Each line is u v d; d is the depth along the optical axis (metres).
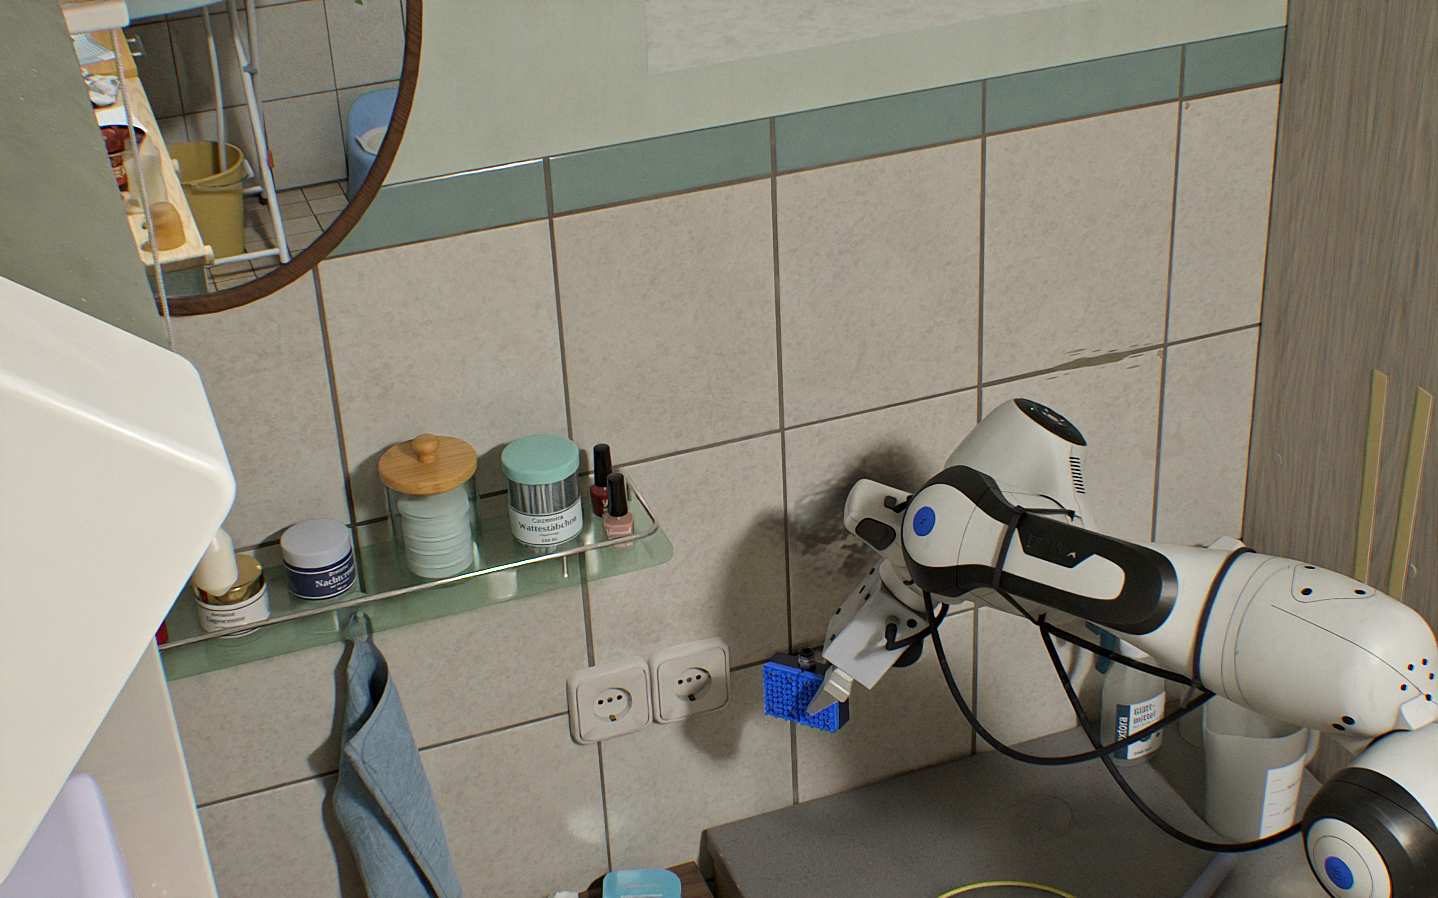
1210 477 2.224
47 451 0.441
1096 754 1.653
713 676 2.094
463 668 2.002
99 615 0.462
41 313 0.471
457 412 1.878
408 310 1.817
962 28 1.883
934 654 2.200
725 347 1.945
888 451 2.062
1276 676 1.461
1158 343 2.120
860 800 2.211
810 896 2.089
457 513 1.822
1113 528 2.208
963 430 2.083
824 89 1.862
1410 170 1.866
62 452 0.442
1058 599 1.564
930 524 1.643
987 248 1.998
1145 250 2.062
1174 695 2.350
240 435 1.815
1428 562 1.962
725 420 1.980
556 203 1.821
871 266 1.961
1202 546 2.264
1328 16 1.933
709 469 1.998
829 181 1.905
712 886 2.236
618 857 2.173
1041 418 1.731
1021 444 1.728
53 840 0.691
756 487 2.027
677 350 1.928
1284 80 2.021
